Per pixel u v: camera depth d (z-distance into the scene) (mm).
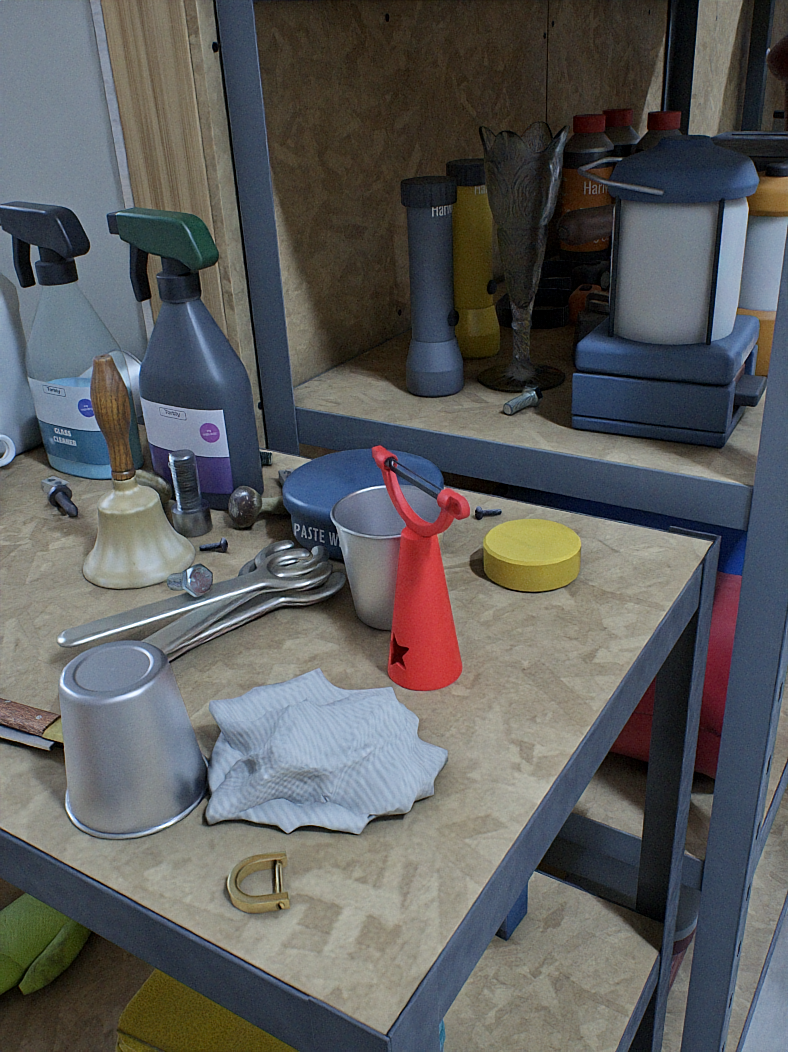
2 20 901
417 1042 395
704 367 760
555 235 1467
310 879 447
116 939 462
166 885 449
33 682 599
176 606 624
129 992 862
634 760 1021
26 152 956
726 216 737
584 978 849
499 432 842
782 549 726
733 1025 1233
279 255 929
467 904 430
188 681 591
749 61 2101
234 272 880
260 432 959
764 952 1326
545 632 617
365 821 470
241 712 526
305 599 650
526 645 605
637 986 839
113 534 695
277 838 471
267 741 485
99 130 894
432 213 857
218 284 887
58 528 789
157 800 476
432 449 863
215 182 842
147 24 809
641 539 719
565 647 601
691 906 1020
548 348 1049
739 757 823
